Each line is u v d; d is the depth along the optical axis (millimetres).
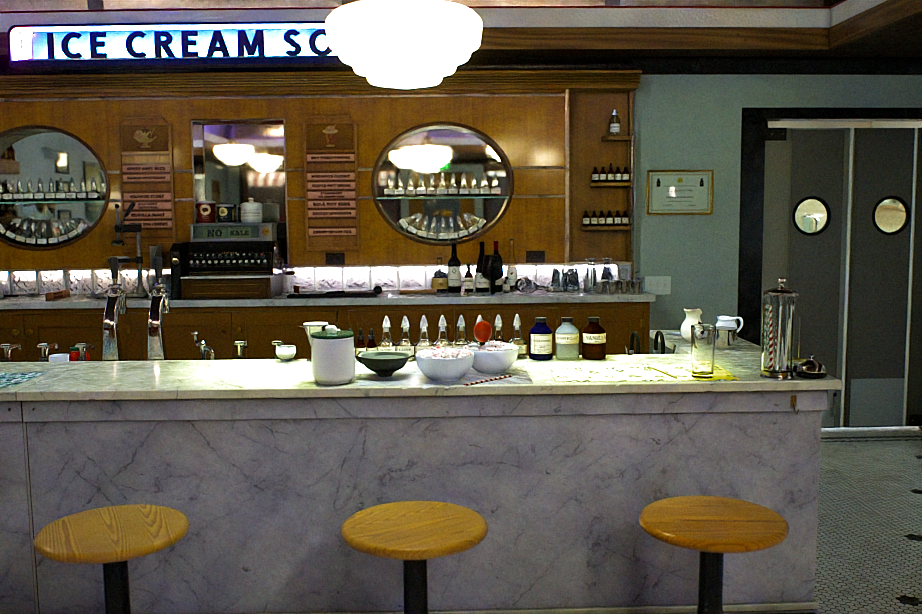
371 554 1988
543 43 5067
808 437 2561
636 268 5556
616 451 2551
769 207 5587
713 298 5587
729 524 2101
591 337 2881
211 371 2743
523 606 2593
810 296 5654
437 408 2514
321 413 2507
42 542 2018
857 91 5473
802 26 5098
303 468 2535
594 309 5032
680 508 2219
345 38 2508
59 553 1959
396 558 1968
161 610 2569
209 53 4909
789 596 2610
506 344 2728
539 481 2555
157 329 2981
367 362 2589
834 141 5554
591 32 5066
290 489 2540
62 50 4888
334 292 5154
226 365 2850
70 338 4986
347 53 2556
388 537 2042
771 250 5615
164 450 2520
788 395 2534
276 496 2542
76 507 2531
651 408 2528
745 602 2609
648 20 5075
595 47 5076
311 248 5338
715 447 2557
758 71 5425
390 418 2526
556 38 5065
